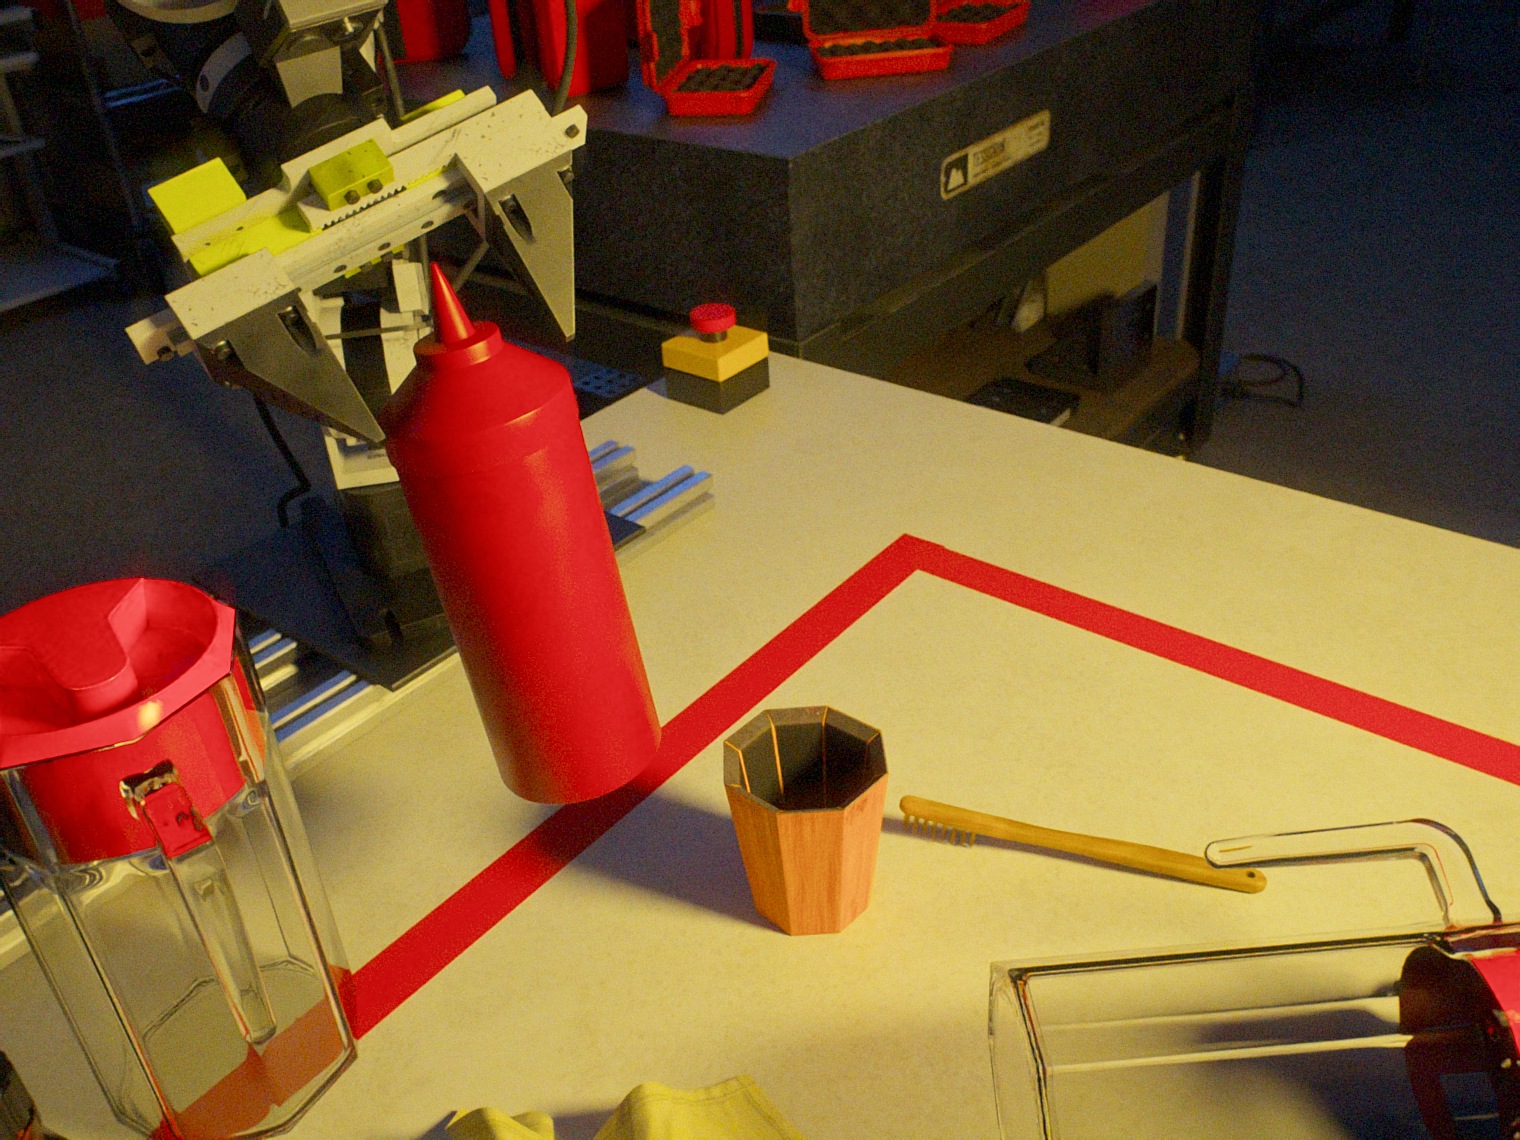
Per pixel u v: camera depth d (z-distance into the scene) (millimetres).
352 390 528
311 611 908
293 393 520
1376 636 869
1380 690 823
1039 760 790
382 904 726
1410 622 880
